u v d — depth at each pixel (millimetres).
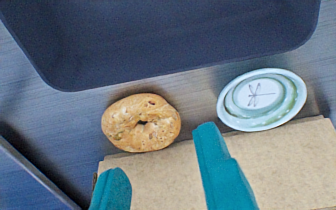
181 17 269
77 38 282
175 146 398
